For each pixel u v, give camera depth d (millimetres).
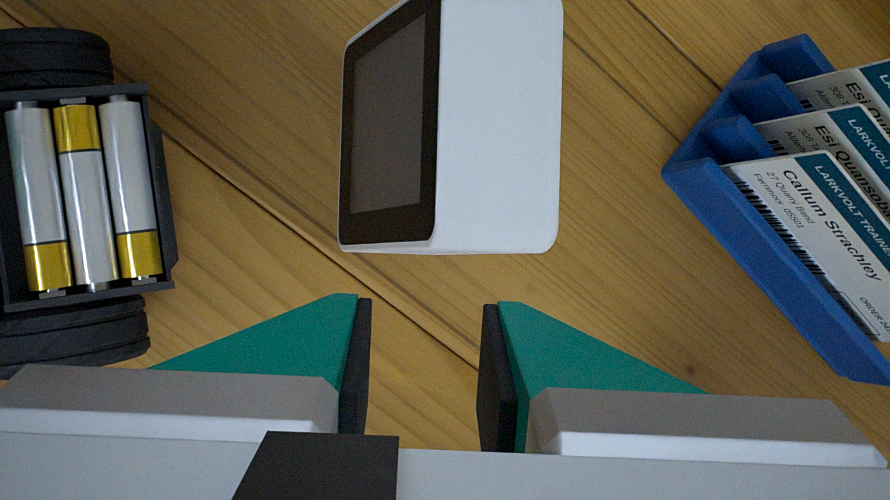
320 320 120
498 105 238
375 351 319
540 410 85
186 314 295
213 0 301
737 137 348
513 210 239
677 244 367
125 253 241
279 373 99
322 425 80
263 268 305
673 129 367
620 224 357
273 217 307
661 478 68
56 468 65
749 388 378
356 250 293
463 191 234
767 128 355
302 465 64
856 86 339
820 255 356
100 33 288
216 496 63
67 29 247
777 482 69
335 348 108
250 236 304
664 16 367
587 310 351
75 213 236
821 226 340
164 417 78
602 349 114
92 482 63
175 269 294
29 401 79
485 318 130
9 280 238
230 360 102
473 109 235
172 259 286
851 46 403
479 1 237
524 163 240
